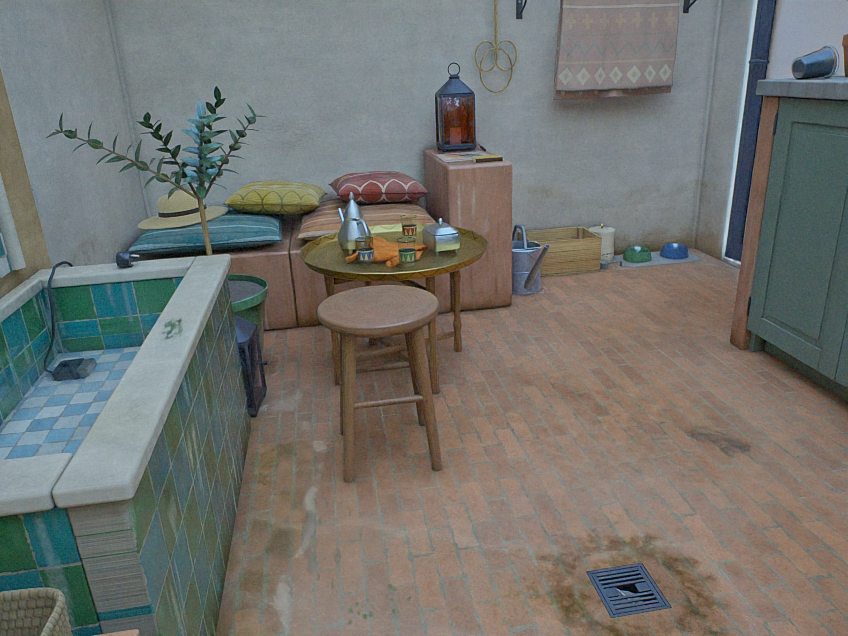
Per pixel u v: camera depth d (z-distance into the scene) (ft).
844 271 5.758
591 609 3.973
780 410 6.073
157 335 3.904
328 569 4.383
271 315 8.392
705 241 10.888
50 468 2.608
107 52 8.435
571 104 10.053
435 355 6.513
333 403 6.558
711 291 9.177
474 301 8.793
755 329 7.061
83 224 7.021
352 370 5.032
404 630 3.883
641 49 9.327
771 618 3.854
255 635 3.893
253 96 9.266
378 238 6.943
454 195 8.239
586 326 8.168
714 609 3.934
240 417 5.601
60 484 2.502
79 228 6.896
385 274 5.909
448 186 8.214
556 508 4.880
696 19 9.916
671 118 10.395
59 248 6.335
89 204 7.258
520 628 3.861
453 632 3.854
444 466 5.450
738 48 9.570
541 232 10.650
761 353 7.232
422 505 4.979
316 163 9.731
